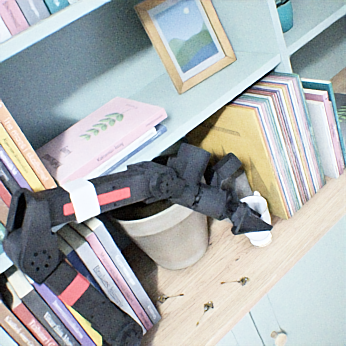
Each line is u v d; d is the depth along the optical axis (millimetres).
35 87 991
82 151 852
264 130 964
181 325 959
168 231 977
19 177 740
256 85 1018
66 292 719
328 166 1138
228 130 1047
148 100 1063
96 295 760
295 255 996
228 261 1056
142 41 1113
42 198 656
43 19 703
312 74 1512
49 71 999
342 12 1081
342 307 1216
